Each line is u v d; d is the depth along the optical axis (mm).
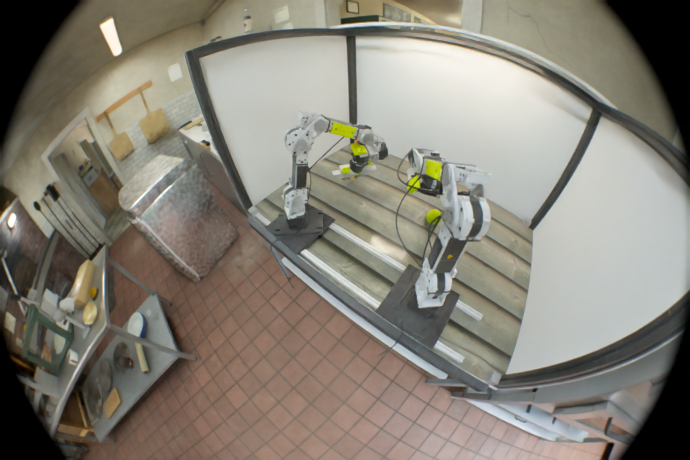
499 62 460
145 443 478
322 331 1295
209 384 1006
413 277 669
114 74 805
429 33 536
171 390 907
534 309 498
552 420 328
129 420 560
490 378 422
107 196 2320
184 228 1221
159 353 893
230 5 937
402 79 834
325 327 1312
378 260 761
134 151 1767
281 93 752
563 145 467
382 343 1223
